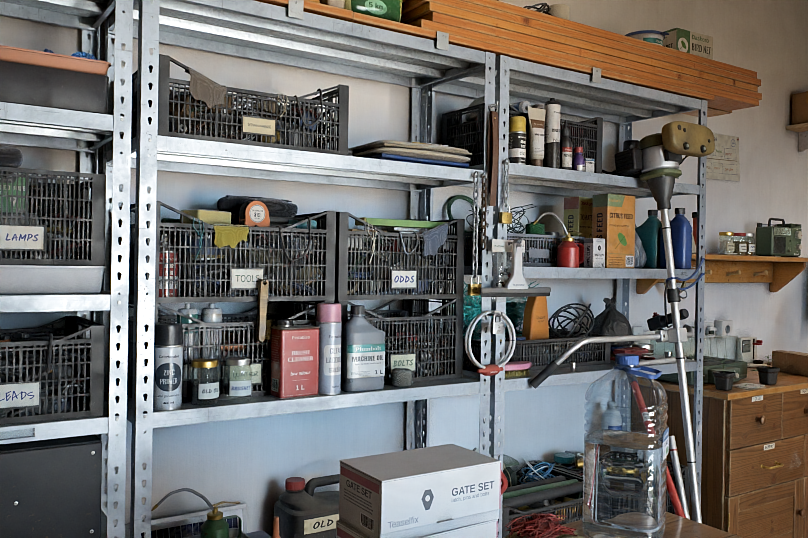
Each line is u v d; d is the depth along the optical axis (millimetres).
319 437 2322
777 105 3728
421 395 2051
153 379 1680
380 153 2052
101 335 1608
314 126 1926
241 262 1876
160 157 1887
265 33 2022
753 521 2863
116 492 1605
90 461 1586
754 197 3624
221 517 1932
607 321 2764
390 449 2469
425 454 1404
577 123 2485
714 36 3433
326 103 1900
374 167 1960
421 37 2054
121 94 1603
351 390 1944
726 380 2802
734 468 2780
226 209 1950
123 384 1611
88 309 1572
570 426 2936
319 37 1992
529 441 2815
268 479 2229
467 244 2389
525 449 2804
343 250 2001
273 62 2193
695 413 2774
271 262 1909
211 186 2123
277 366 1839
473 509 1333
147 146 1634
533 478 2600
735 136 3532
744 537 2831
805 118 3708
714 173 3435
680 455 2926
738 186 3549
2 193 1512
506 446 2751
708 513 2821
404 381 2033
